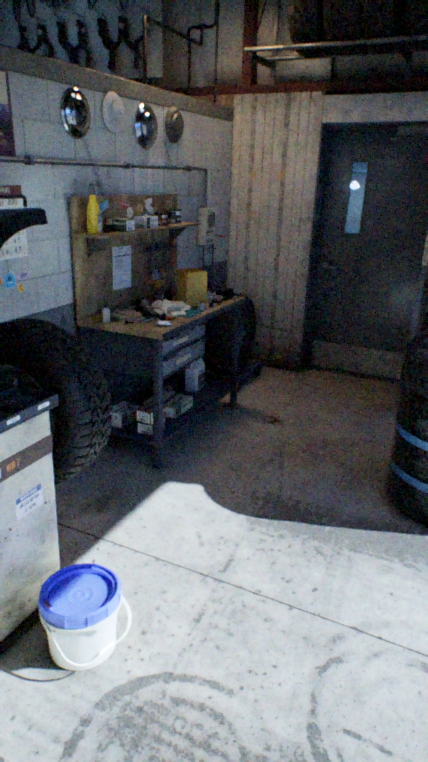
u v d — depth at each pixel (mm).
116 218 3598
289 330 5382
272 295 5360
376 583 2659
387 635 2364
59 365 2234
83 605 2138
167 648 2262
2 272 2957
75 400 2250
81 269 3458
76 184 3346
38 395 2254
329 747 1903
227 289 4208
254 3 4682
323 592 2589
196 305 3970
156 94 3912
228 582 2631
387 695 2096
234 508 3209
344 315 5314
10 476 2104
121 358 3524
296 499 3318
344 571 2730
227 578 2656
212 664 2196
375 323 5210
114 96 3480
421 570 2758
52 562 2433
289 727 1963
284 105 4806
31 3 5527
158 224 3993
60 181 3223
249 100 4921
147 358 3436
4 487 2087
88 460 2474
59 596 2179
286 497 3335
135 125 3746
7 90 2790
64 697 2048
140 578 2640
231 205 5270
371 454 3887
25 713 1987
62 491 3328
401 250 4927
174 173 4306
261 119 4922
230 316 4747
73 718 1973
